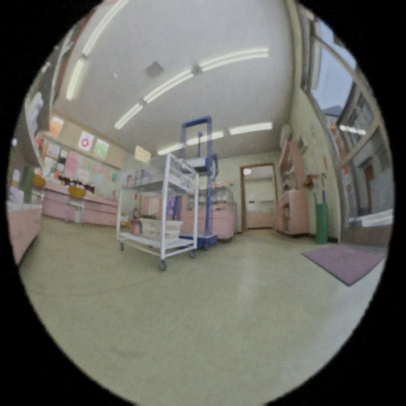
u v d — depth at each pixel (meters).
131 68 1.269
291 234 1.945
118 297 0.348
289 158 2.321
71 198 1.868
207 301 0.447
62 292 0.148
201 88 1.899
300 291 0.351
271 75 1.350
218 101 2.187
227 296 0.481
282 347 0.119
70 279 0.260
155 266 0.835
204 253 1.376
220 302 0.435
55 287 0.131
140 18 0.441
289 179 3.019
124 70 1.255
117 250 1.020
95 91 1.386
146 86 1.733
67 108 1.285
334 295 0.169
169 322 0.292
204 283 0.632
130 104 2.071
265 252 1.241
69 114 1.495
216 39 0.958
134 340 0.168
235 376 0.080
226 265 0.947
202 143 3.736
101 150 2.843
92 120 2.123
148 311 0.327
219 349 0.181
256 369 0.083
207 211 1.588
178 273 0.761
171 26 0.720
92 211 2.461
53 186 1.261
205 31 0.838
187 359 0.146
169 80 1.669
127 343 0.145
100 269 0.521
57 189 1.376
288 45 0.658
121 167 3.587
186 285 0.598
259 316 0.297
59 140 1.427
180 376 0.087
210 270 0.845
